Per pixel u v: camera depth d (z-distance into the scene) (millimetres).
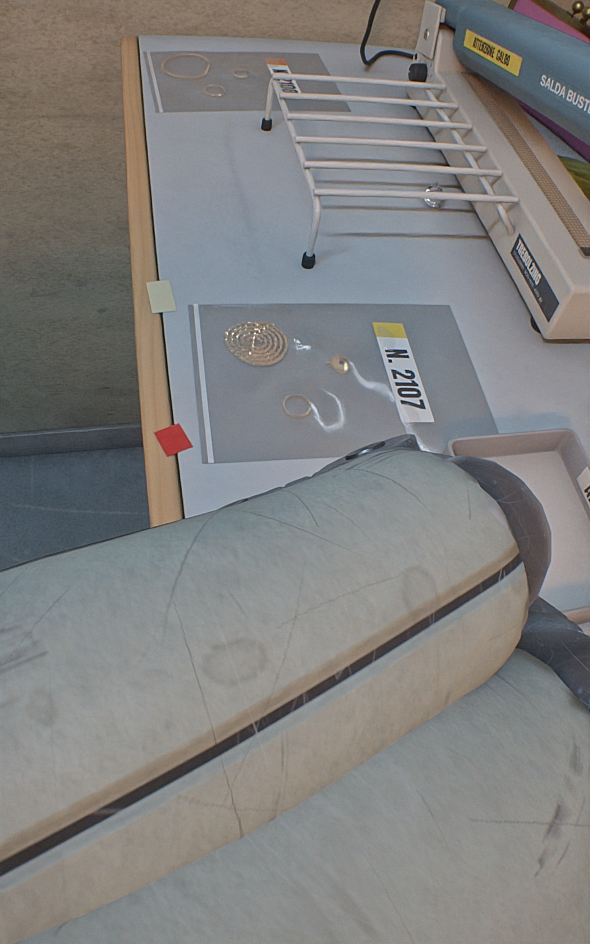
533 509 54
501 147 635
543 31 564
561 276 539
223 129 701
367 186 677
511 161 622
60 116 891
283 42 842
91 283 1150
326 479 51
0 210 992
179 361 515
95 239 1077
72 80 852
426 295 596
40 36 794
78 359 1295
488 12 618
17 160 931
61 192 991
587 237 568
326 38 871
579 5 715
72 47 815
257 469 473
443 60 705
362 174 688
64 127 906
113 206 1033
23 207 998
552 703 52
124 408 1442
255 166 669
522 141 645
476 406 533
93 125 913
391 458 52
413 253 627
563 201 594
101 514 1438
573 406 550
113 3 780
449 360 556
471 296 605
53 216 1023
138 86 733
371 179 685
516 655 56
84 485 1470
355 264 605
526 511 54
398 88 812
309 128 725
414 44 898
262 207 633
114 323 1238
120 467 1507
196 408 493
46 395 1359
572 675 57
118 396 1407
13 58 809
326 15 844
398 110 778
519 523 53
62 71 838
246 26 839
